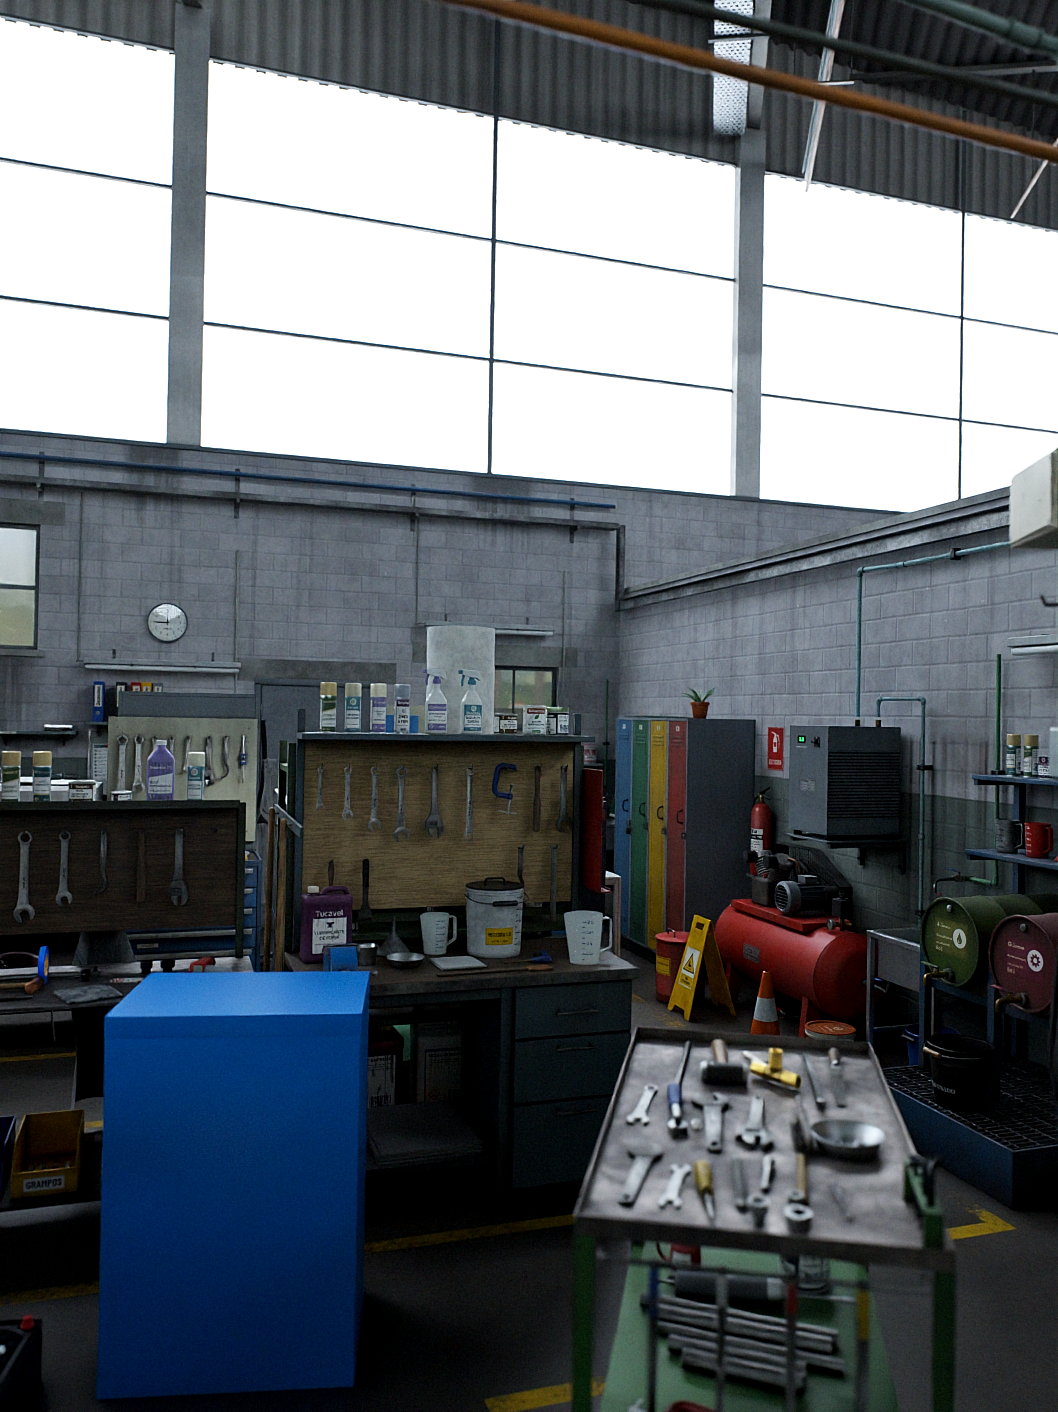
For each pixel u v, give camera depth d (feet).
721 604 27.419
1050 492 7.724
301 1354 9.734
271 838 14.869
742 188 35.111
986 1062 14.916
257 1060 9.716
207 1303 9.649
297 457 30.417
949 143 38.338
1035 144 6.534
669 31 34.777
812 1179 6.825
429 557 31.695
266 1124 9.720
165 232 29.778
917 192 37.784
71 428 28.982
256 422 30.538
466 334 32.533
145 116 29.626
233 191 30.368
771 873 22.559
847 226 36.896
